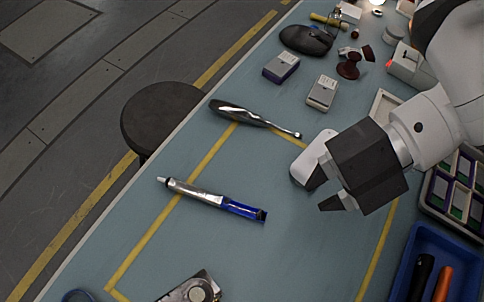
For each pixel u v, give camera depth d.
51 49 1.825
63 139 1.481
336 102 0.724
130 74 1.761
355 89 0.756
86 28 1.962
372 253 0.536
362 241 0.548
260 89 0.717
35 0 2.138
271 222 0.552
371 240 0.550
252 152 0.625
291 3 2.346
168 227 0.525
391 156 0.370
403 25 0.969
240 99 0.695
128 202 0.540
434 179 0.632
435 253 0.540
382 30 0.926
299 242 0.537
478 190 0.620
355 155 0.367
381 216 0.579
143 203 0.543
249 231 0.539
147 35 1.960
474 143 0.307
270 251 0.523
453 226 0.549
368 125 0.392
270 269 0.506
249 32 2.073
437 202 0.591
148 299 0.456
